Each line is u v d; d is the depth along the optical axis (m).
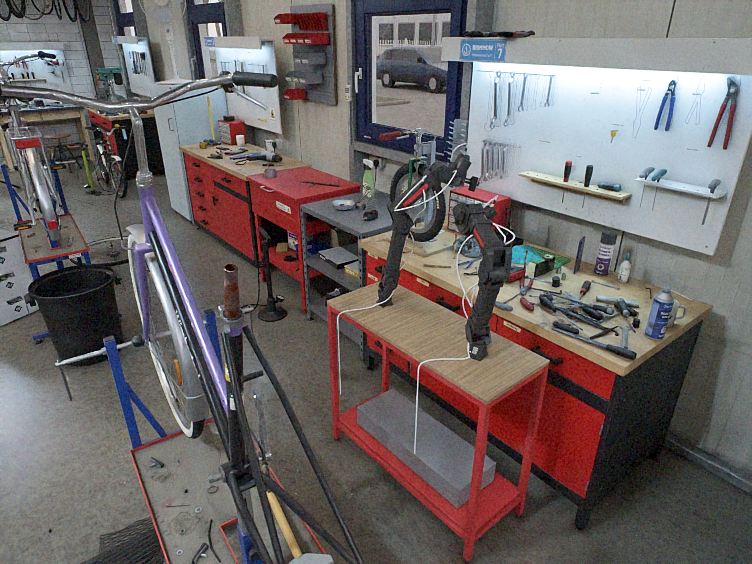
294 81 4.075
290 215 3.505
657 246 2.363
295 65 4.297
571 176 2.422
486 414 1.658
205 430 1.836
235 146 5.007
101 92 8.515
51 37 7.865
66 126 8.382
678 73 1.954
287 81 4.161
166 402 2.854
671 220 2.119
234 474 1.144
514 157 2.647
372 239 2.786
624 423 1.958
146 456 1.724
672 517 2.167
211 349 1.123
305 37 3.801
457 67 2.837
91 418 2.737
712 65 1.762
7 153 7.550
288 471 2.401
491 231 1.671
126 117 6.903
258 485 0.812
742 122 1.836
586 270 2.414
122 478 2.366
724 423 2.341
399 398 2.489
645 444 2.238
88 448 2.538
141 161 1.215
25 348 3.350
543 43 2.227
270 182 3.718
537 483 2.333
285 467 2.424
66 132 8.408
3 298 3.575
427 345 1.919
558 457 2.091
